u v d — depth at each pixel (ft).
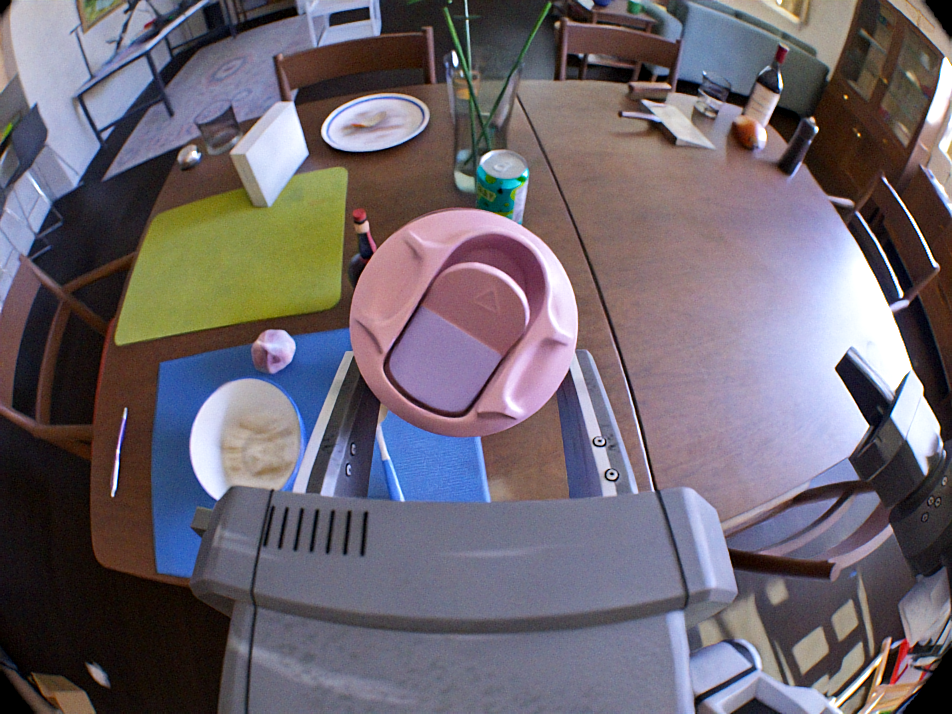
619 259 1.935
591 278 1.879
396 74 7.267
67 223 5.811
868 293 1.935
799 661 2.508
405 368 0.333
